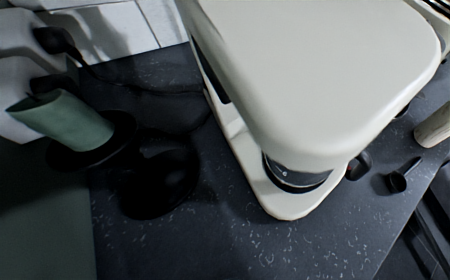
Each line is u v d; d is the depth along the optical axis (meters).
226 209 0.299
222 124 0.285
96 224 0.258
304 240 0.297
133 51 0.431
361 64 0.116
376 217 0.340
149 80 0.407
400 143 0.449
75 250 0.219
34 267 0.175
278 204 0.292
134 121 0.197
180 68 0.443
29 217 0.188
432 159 0.441
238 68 0.094
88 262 0.228
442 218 0.928
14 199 0.183
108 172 0.295
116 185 0.288
